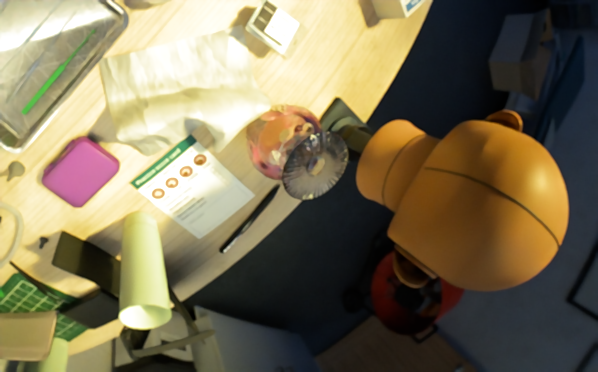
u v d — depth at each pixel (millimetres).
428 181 149
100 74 362
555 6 1033
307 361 639
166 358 639
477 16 1181
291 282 1060
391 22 377
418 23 378
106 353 752
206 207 353
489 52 1172
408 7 317
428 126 1130
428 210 125
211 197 354
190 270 346
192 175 355
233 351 694
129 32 366
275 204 356
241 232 343
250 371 555
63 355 280
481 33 1176
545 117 606
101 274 294
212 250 349
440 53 1156
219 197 354
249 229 352
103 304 320
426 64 1149
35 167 352
